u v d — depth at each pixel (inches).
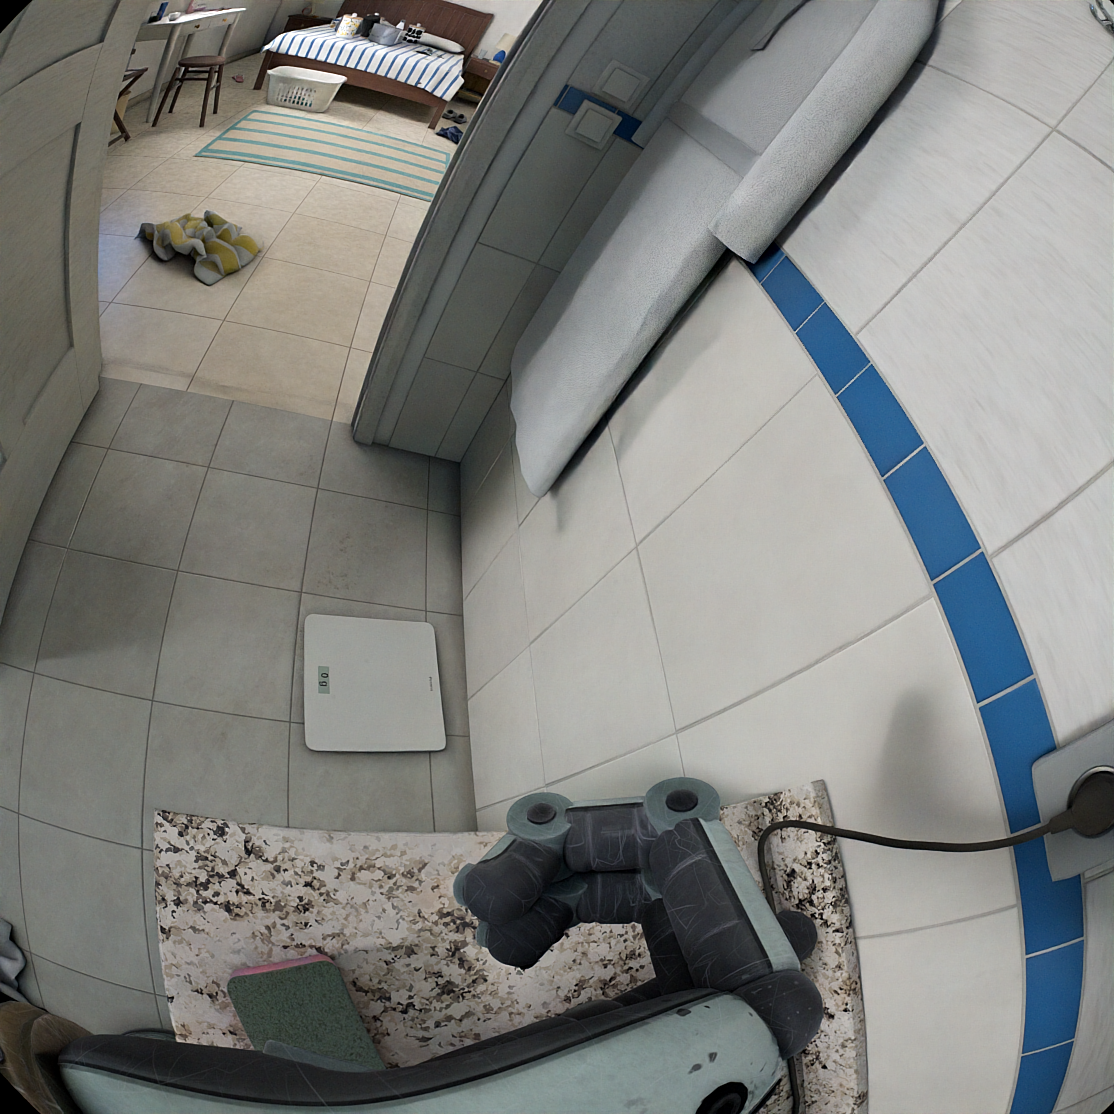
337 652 42.40
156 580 37.25
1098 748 7.40
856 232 17.58
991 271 12.34
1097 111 6.07
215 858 8.87
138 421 42.61
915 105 13.99
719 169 21.55
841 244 18.30
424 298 42.68
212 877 8.59
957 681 12.75
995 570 12.28
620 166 34.73
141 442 41.89
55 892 19.66
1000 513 12.26
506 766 37.94
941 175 13.60
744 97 19.91
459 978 9.97
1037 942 7.63
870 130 16.43
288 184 77.63
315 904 9.50
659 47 26.04
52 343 28.42
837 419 18.20
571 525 35.23
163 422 44.25
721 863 2.80
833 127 15.85
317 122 99.78
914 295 15.24
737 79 20.06
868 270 17.09
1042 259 10.50
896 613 15.08
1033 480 11.33
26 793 22.14
